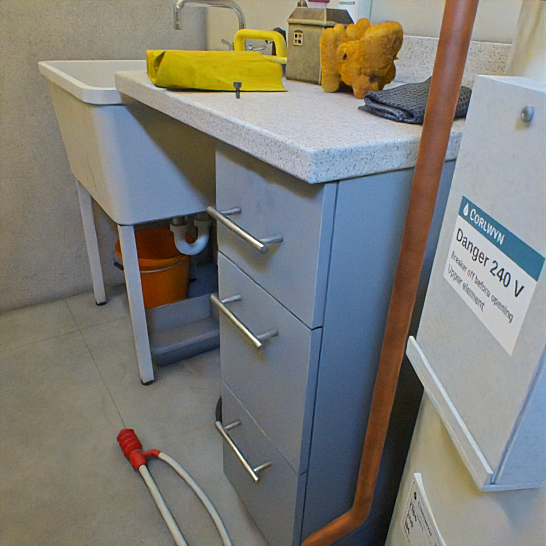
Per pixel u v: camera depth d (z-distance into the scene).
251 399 0.824
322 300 0.588
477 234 0.287
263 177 0.610
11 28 1.399
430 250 0.673
